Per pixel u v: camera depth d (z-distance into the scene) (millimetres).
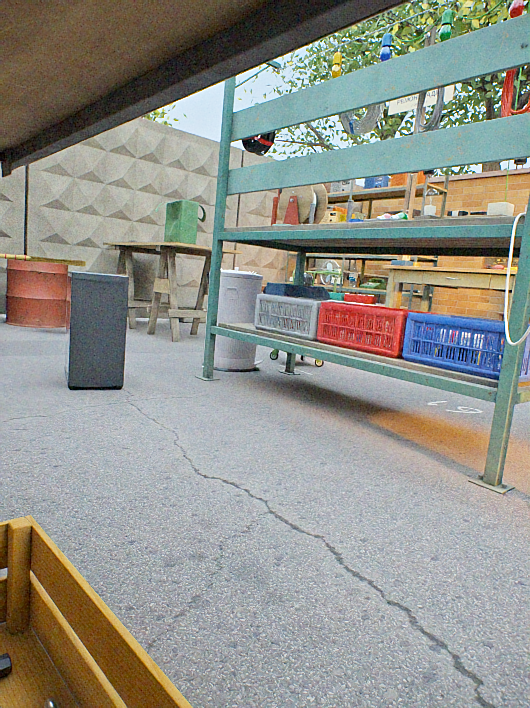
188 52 429
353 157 1843
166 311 4218
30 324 3937
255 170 2283
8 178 4147
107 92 554
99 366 2110
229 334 2405
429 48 1595
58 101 600
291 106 2091
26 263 3862
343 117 1944
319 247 2739
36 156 808
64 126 672
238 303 2793
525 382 1540
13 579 673
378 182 5131
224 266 5706
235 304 2791
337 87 1895
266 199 5937
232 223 5684
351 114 1963
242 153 5646
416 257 4694
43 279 3921
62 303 4098
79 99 586
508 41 1407
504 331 1463
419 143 1631
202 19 377
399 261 4040
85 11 382
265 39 351
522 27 1377
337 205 6708
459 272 3659
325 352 1924
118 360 2137
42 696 593
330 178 1932
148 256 5087
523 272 1351
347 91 1858
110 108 556
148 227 5031
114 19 390
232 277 2769
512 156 1405
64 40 435
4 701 581
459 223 1534
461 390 1499
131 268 4495
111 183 4716
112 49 444
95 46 441
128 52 447
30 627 702
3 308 4299
